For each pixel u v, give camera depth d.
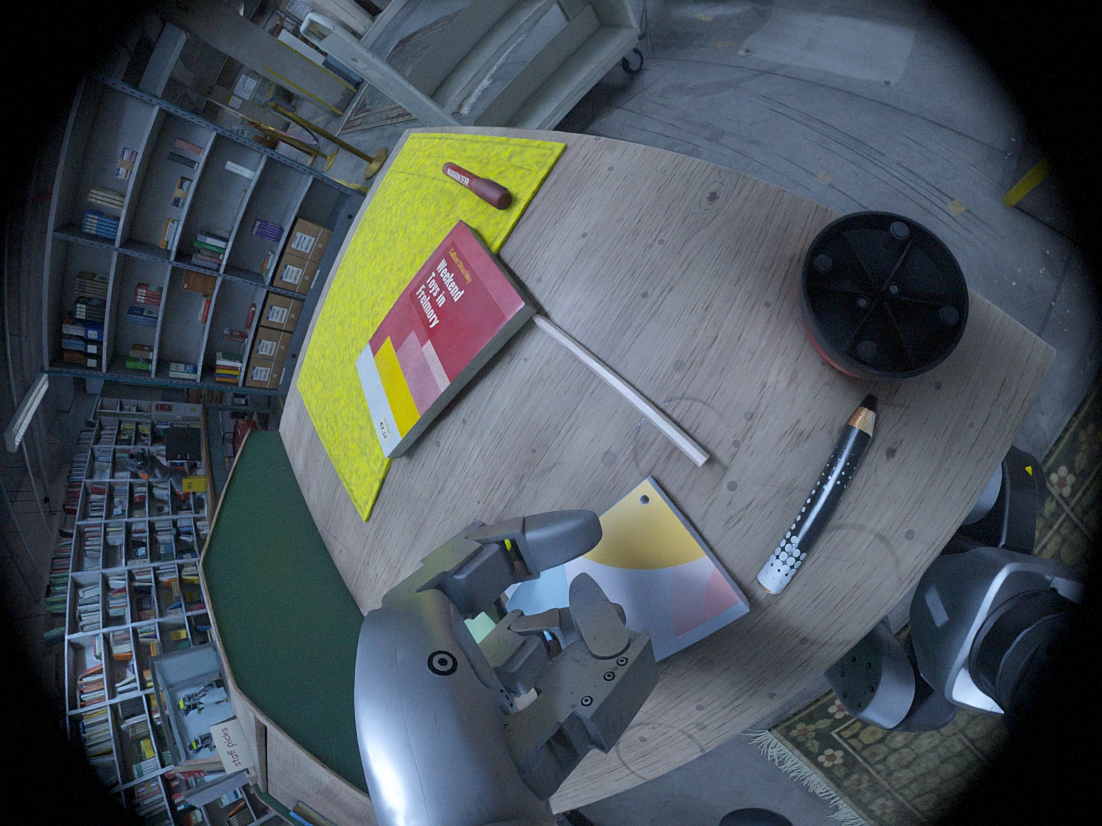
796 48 0.700
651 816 0.827
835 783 0.535
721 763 0.751
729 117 0.871
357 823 0.352
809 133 0.728
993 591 0.112
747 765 0.704
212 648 1.877
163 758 1.319
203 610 2.603
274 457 0.533
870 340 0.119
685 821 0.757
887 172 0.606
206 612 2.629
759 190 0.181
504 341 0.275
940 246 0.087
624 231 0.234
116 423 3.387
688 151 0.959
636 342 0.227
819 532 0.146
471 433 0.300
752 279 0.186
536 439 0.265
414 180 0.386
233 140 1.296
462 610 0.125
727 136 0.881
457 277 0.290
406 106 1.006
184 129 1.104
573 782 0.221
